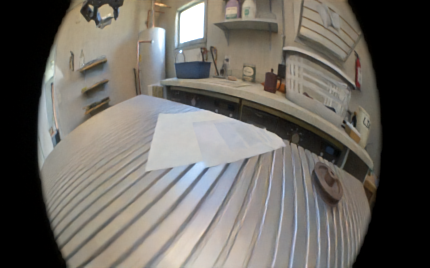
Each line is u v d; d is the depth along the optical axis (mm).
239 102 603
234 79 862
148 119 433
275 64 879
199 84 644
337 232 63
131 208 142
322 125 293
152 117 450
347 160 333
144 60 1353
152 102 653
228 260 104
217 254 111
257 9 759
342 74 167
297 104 429
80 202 98
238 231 135
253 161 254
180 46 1483
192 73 811
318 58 251
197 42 1293
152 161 238
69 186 97
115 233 99
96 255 55
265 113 519
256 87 674
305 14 451
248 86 654
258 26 766
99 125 393
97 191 138
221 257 116
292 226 132
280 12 630
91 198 119
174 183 208
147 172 217
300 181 193
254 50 961
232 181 208
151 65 1420
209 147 292
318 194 152
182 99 868
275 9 647
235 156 266
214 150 282
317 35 456
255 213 154
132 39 1329
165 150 274
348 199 90
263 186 196
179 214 152
